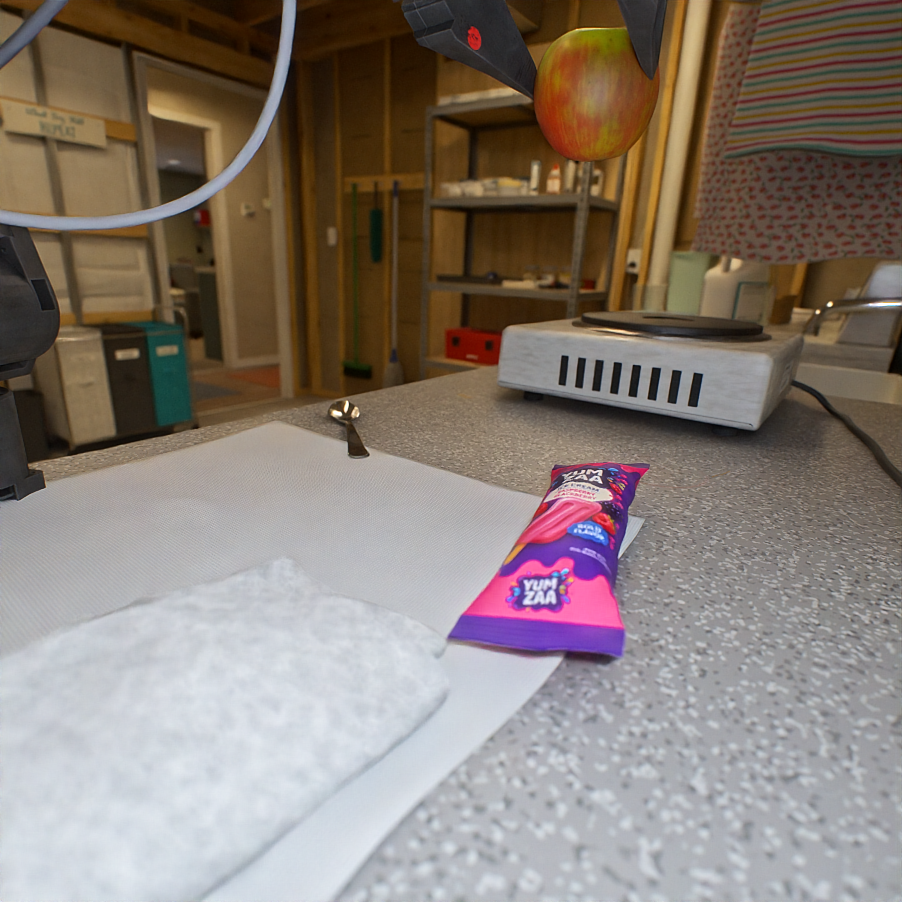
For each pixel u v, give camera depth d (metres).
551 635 0.194
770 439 0.510
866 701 0.197
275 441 0.444
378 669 0.174
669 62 2.615
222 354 5.839
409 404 0.580
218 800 0.126
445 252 3.546
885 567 0.290
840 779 0.165
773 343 0.542
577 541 0.230
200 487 0.351
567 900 0.131
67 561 0.262
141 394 3.161
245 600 0.191
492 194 3.061
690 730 0.181
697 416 0.506
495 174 3.229
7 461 0.311
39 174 2.892
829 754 0.174
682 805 0.155
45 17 0.252
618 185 2.846
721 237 1.222
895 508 0.366
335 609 0.197
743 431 0.533
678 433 0.517
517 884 0.134
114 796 0.116
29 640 0.208
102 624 0.168
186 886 0.116
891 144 0.969
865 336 1.232
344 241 4.039
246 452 0.416
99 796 0.115
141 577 0.252
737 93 1.143
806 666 0.213
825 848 0.145
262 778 0.134
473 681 0.197
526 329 0.587
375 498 0.346
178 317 7.177
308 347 4.585
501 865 0.138
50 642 0.158
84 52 2.930
